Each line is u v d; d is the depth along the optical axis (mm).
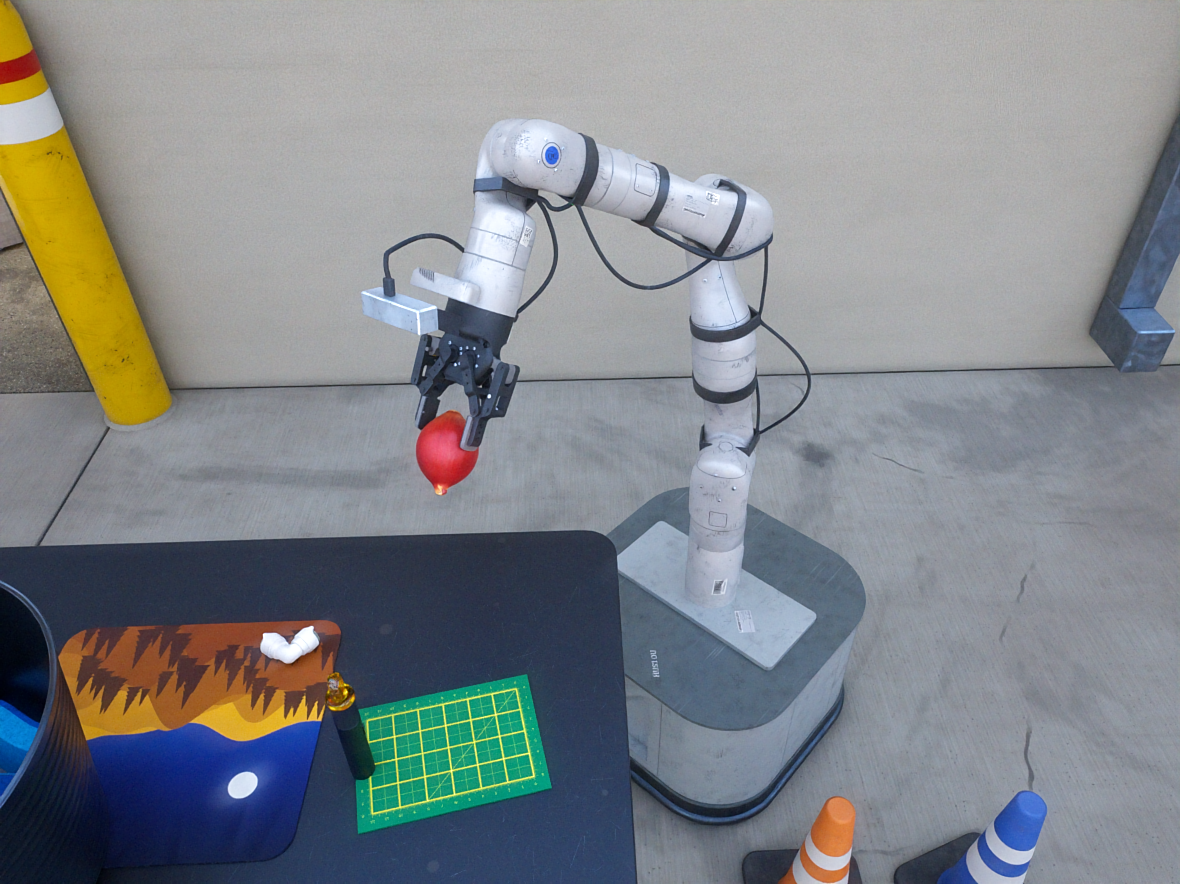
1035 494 2251
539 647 996
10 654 813
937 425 2458
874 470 2320
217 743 906
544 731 917
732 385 1296
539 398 2556
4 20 1852
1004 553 2101
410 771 882
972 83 2121
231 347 2515
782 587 1635
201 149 2157
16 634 790
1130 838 1592
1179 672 1853
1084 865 1557
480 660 983
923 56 2078
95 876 789
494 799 859
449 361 1004
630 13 1996
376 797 862
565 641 1002
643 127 2159
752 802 1590
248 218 2272
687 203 1075
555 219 2302
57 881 723
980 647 1900
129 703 941
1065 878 1540
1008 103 2155
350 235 2311
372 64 2046
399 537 1123
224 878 808
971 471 2316
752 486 2277
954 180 2274
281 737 910
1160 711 1784
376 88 2079
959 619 1956
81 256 2149
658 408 2519
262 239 2310
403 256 2354
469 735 911
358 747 842
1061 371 2644
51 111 1990
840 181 2264
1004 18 2032
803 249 2382
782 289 2457
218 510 2219
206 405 2537
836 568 1670
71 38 1992
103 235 2189
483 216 961
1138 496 2245
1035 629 1936
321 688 954
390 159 2187
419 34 2008
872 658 1879
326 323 2476
